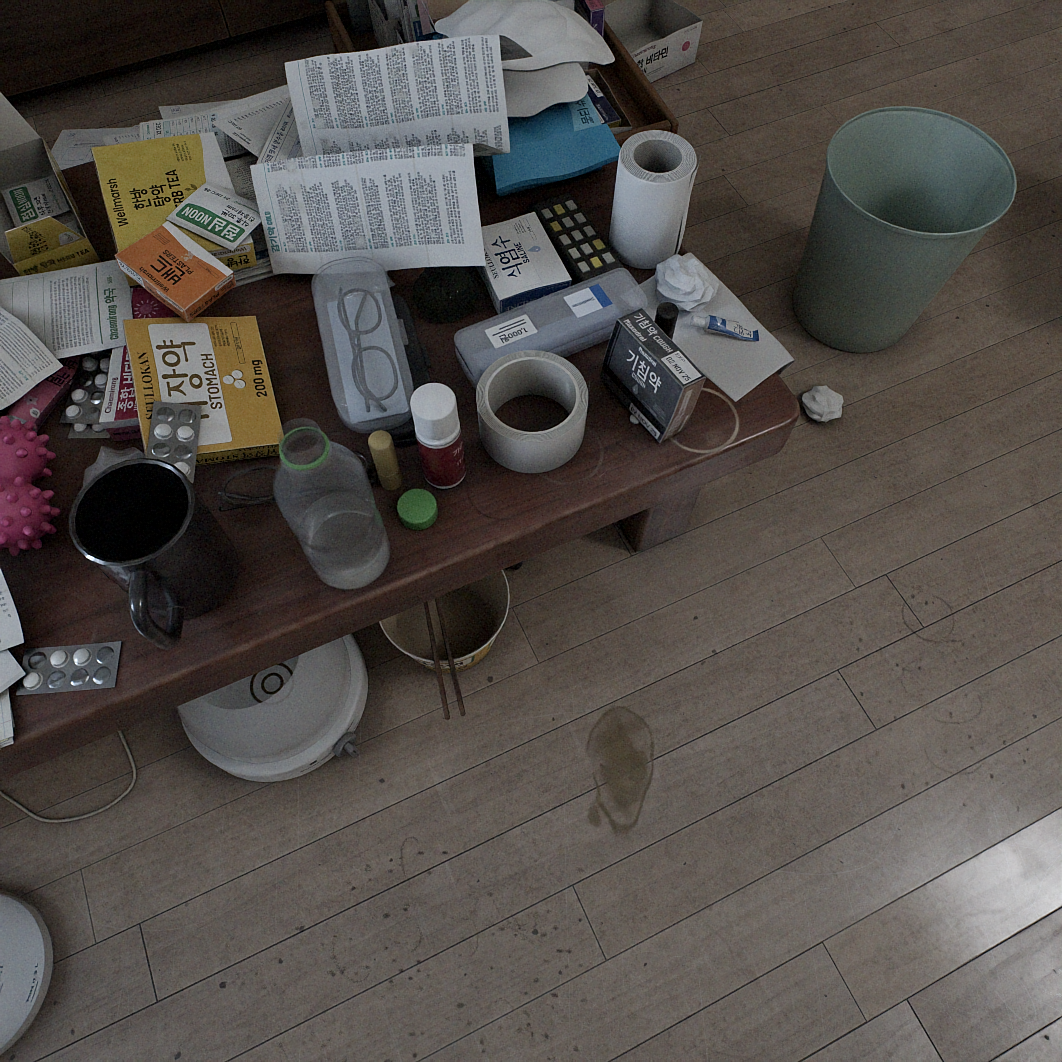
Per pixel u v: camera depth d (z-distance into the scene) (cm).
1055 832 86.7
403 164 68.6
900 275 99.8
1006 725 91.8
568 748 90.5
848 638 96.3
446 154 67.3
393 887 84.2
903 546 101.7
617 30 144.9
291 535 66.0
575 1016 79.1
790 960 81.2
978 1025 78.8
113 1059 77.4
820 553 101.3
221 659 61.6
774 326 117.4
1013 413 110.7
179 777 89.0
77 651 61.1
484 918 82.9
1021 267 122.6
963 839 86.3
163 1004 79.4
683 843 86.1
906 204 112.1
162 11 133.0
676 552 101.3
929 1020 79.0
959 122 101.7
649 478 68.5
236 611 63.0
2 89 132.3
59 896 83.7
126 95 139.8
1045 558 101.0
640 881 84.5
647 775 89.2
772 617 97.5
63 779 88.9
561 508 67.1
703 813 87.5
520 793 88.4
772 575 99.9
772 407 71.7
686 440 70.1
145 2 130.9
